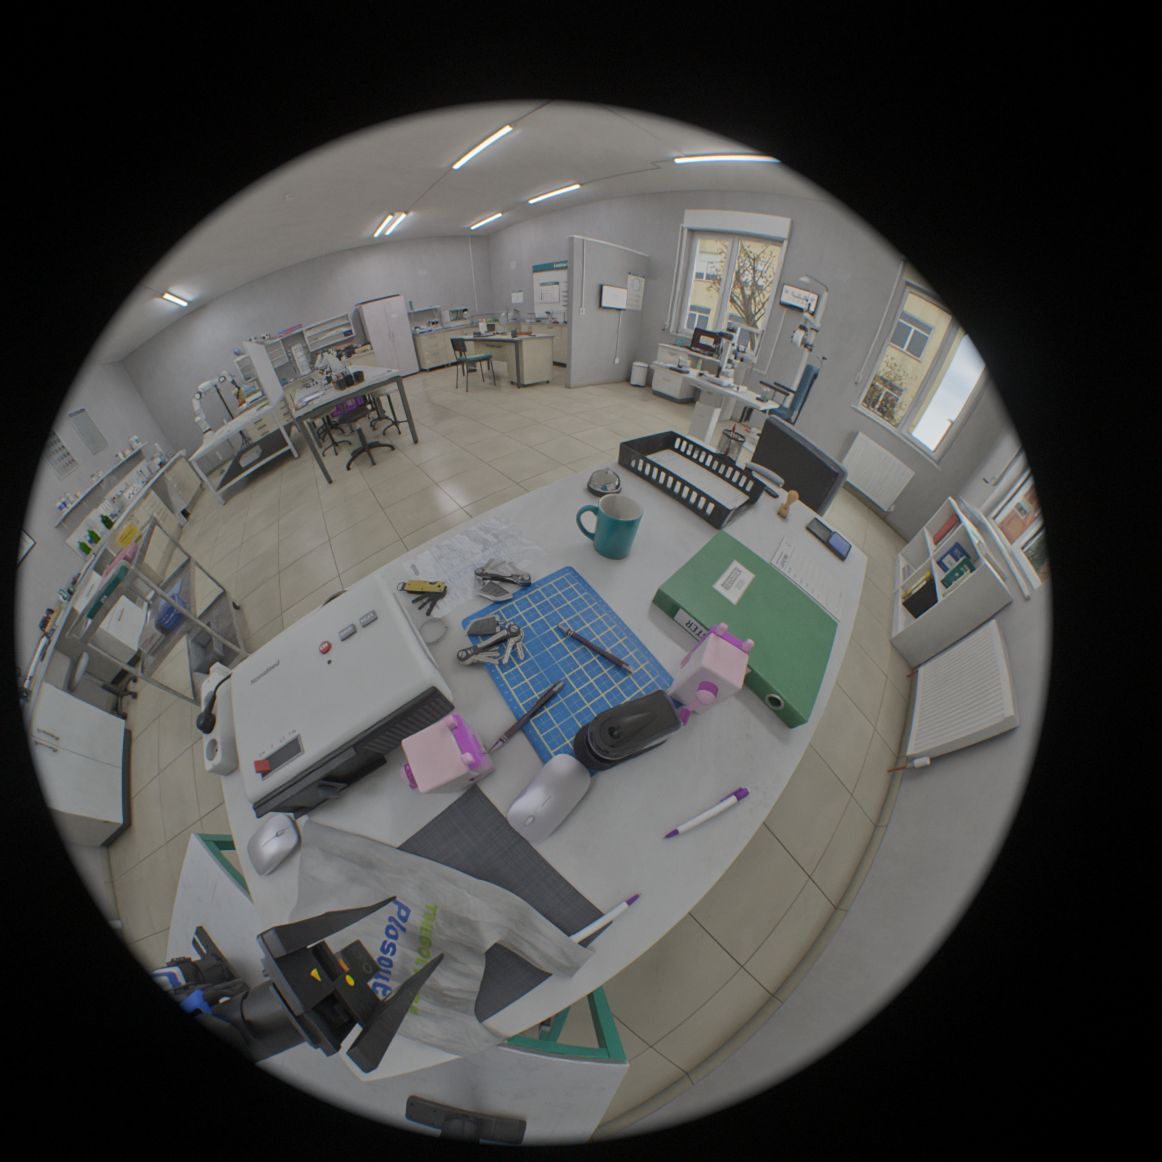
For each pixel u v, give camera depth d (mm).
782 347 1894
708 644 314
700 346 2649
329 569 1602
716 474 699
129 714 981
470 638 440
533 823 289
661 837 283
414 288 3649
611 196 1551
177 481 2300
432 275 3586
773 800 286
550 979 193
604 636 435
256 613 1444
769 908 607
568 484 664
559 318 3965
